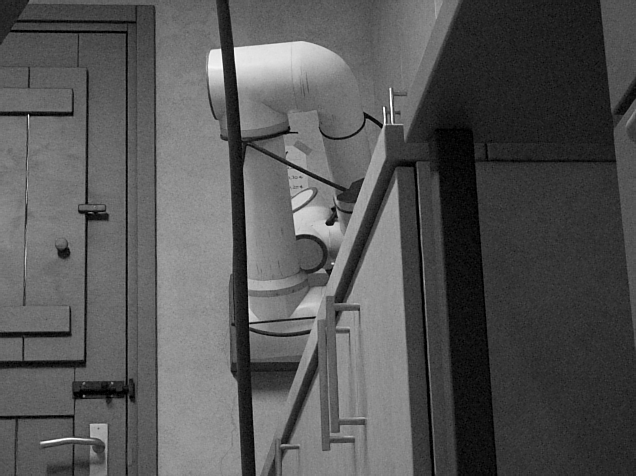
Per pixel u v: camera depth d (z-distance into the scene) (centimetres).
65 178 375.2
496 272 155.8
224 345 367.8
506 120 150.9
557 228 157.8
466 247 148.6
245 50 274.0
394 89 355.2
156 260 372.7
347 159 284.2
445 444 150.0
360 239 180.2
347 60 393.1
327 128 280.1
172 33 391.0
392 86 358.0
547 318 154.8
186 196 378.2
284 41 393.1
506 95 145.5
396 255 158.0
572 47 136.7
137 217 374.3
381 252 167.8
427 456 149.6
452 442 143.4
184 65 388.7
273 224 279.7
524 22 131.9
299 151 384.3
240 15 394.2
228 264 374.0
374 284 172.9
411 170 158.4
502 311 154.6
